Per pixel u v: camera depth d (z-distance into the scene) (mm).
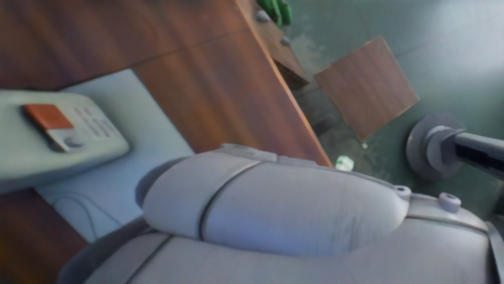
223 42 253
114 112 229
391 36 1074
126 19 224
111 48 222
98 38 218
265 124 278
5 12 197
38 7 203
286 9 795
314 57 968
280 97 280
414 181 1217
